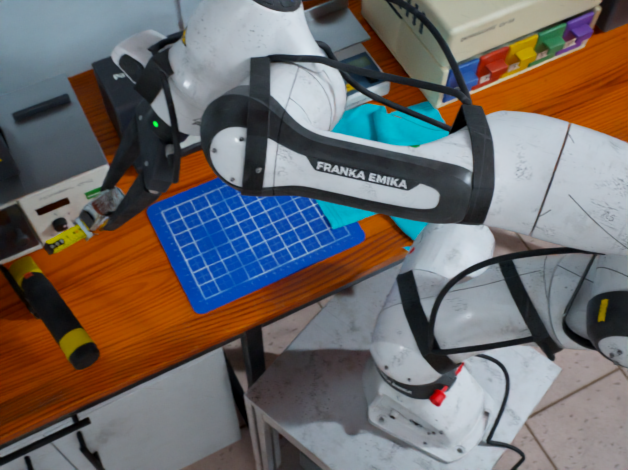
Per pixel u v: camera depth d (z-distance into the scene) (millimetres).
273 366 1335
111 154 1335
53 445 1348
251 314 1180
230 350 2007
